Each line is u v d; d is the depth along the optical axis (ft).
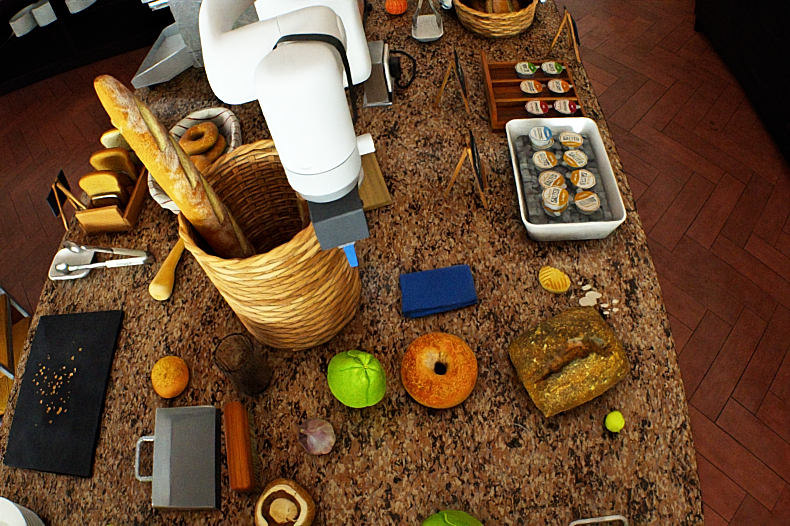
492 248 3.166
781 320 5.635
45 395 2.973
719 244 6.408
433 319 2.960
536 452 2.469
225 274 2.395
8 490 2.645
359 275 3.103
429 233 3.291
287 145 1.549
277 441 2.684
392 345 2.907
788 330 5.540
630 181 7.206
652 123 7.823
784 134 6.746
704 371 5.506
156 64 4.474
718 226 6.568
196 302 3.250
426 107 3.964
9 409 2.982
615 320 2.789
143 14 12.186
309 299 2.633
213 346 3.055
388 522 2.383
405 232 3.320
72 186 9.053
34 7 10.662
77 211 3.955
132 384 2.980
